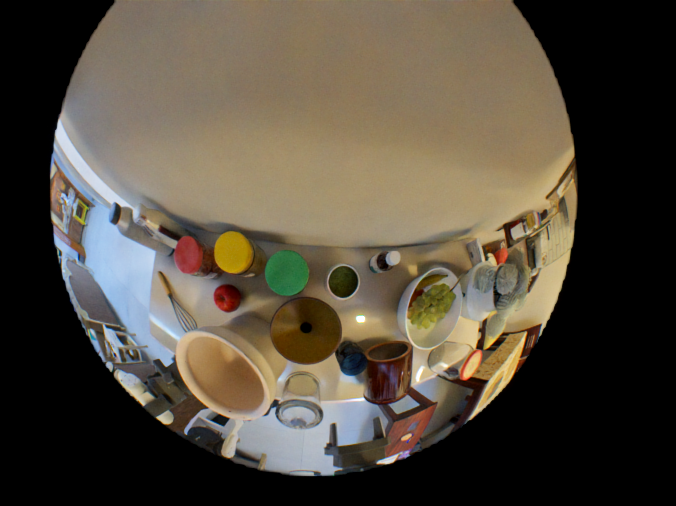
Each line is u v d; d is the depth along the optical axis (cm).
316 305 29.6
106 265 84.8
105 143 10.6
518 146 7.8
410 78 7.6
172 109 9.7
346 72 8.1
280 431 38.5
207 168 17.0
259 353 18.5
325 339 26.7
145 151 13.8
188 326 30.6
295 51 7.2
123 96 6.5
